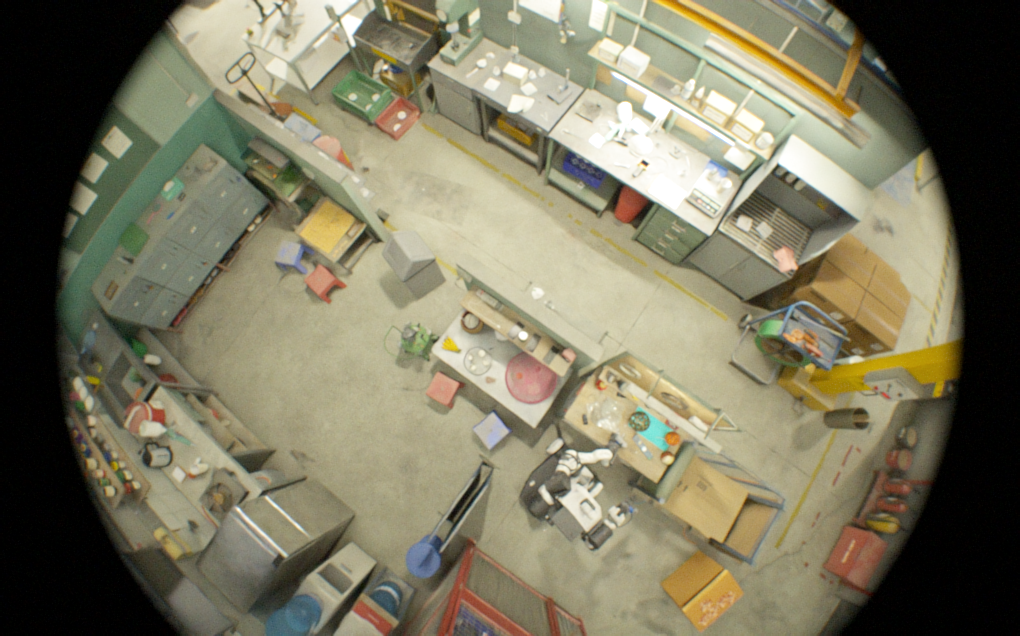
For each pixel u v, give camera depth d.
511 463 3.774
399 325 4.084
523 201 4.383
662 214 3.566
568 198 4.387
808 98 2.217
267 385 3.956
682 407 2.551
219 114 3.452
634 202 3.910
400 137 4.585
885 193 4.411
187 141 3.326
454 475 3.754
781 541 3.561
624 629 3.418
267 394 3.936
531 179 4.443
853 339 3.585
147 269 3.264
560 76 3.752
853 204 2.654
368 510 3.685
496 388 3.478
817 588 3.435
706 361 3.971
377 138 4.591
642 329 4.051
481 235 4.298
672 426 2.849
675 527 3.622
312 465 3.779
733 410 3.858
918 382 2.476
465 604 2.482
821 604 3.392
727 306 4.097
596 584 3.518
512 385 3.483
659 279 4.168
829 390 3.465
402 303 4.136
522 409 3.437
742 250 3.423
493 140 4.563
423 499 3.707
